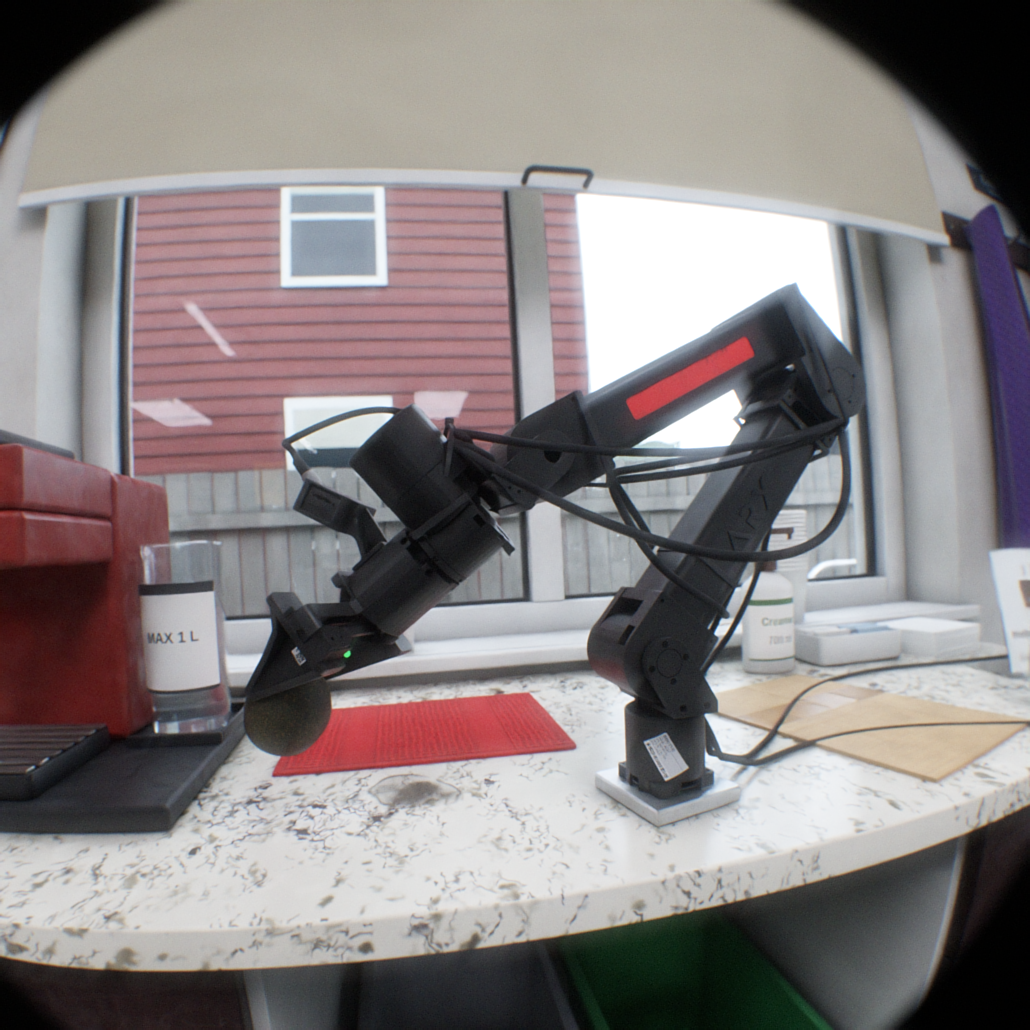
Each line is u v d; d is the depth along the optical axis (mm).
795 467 419
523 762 507
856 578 1116
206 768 475
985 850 372
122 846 365
